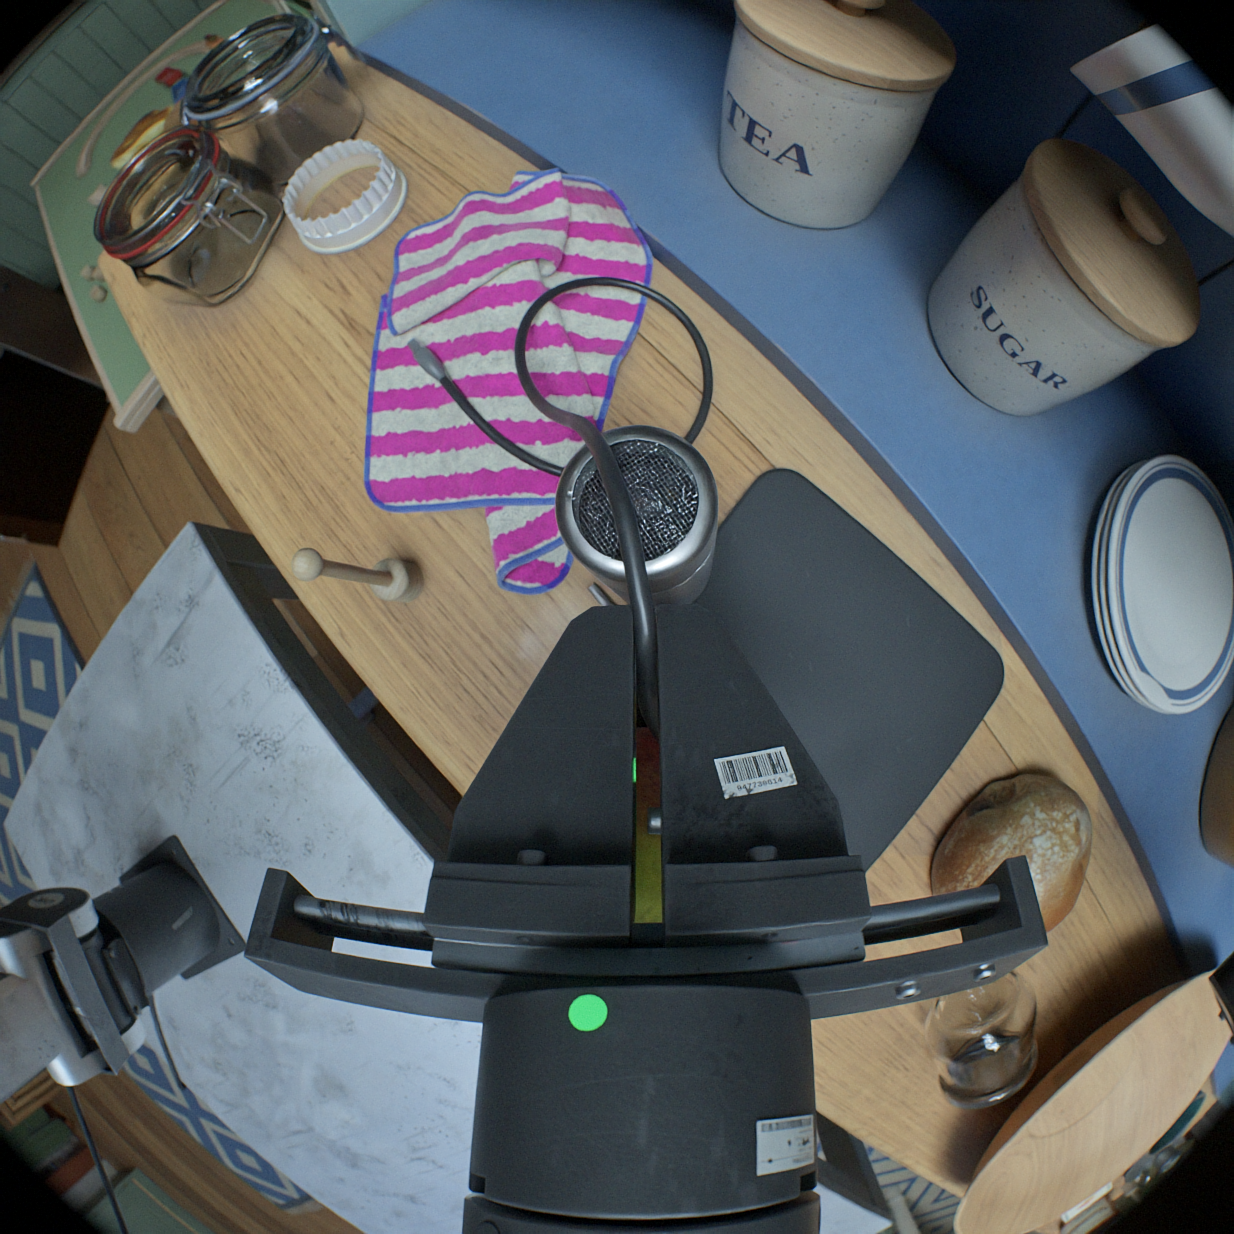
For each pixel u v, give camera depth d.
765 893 0.095
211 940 0.316
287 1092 0.327
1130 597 0.248
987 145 0.244
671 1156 0.057
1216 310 0.178
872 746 0.301
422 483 0.318
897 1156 0.293
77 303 0.703
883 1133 0.295
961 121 0.244
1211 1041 0.212
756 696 0.134
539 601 0.317
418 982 0.091
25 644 1.302
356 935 0.112
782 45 0.164
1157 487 0.246
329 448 0.326
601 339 0.314
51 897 0.217
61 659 1.287
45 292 0.872
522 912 0.095
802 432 0.310
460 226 0.308
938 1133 0.292
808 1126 0.066
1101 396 0.275
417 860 0.322
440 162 0.326
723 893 0.095
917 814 0.302
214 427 0.332
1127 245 0.149
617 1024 0.073
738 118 0.230
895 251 0.285
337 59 0.337
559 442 0.307
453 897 0.097
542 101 0.300
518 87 0.301
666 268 0.316
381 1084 0.322
